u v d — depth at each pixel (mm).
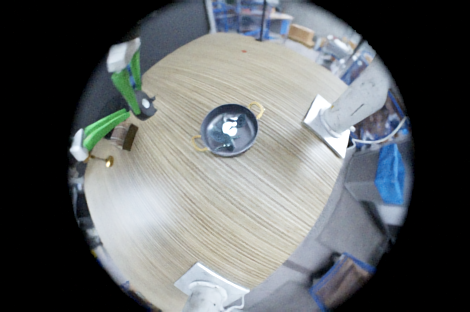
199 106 293
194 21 306
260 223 228
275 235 220
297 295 706
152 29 184
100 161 267
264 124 277
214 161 258
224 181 248
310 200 235
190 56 377
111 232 199
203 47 399
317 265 833
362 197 860
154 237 214
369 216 910
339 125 217
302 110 288
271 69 332
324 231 936
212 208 236
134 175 252
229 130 258
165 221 227
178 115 289
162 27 215
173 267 194
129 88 94
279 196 240
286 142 266
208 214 233
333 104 210
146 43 234
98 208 217
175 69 354
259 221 229
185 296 163
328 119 241
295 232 219
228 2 1187
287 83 314
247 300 739
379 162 576
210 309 94
